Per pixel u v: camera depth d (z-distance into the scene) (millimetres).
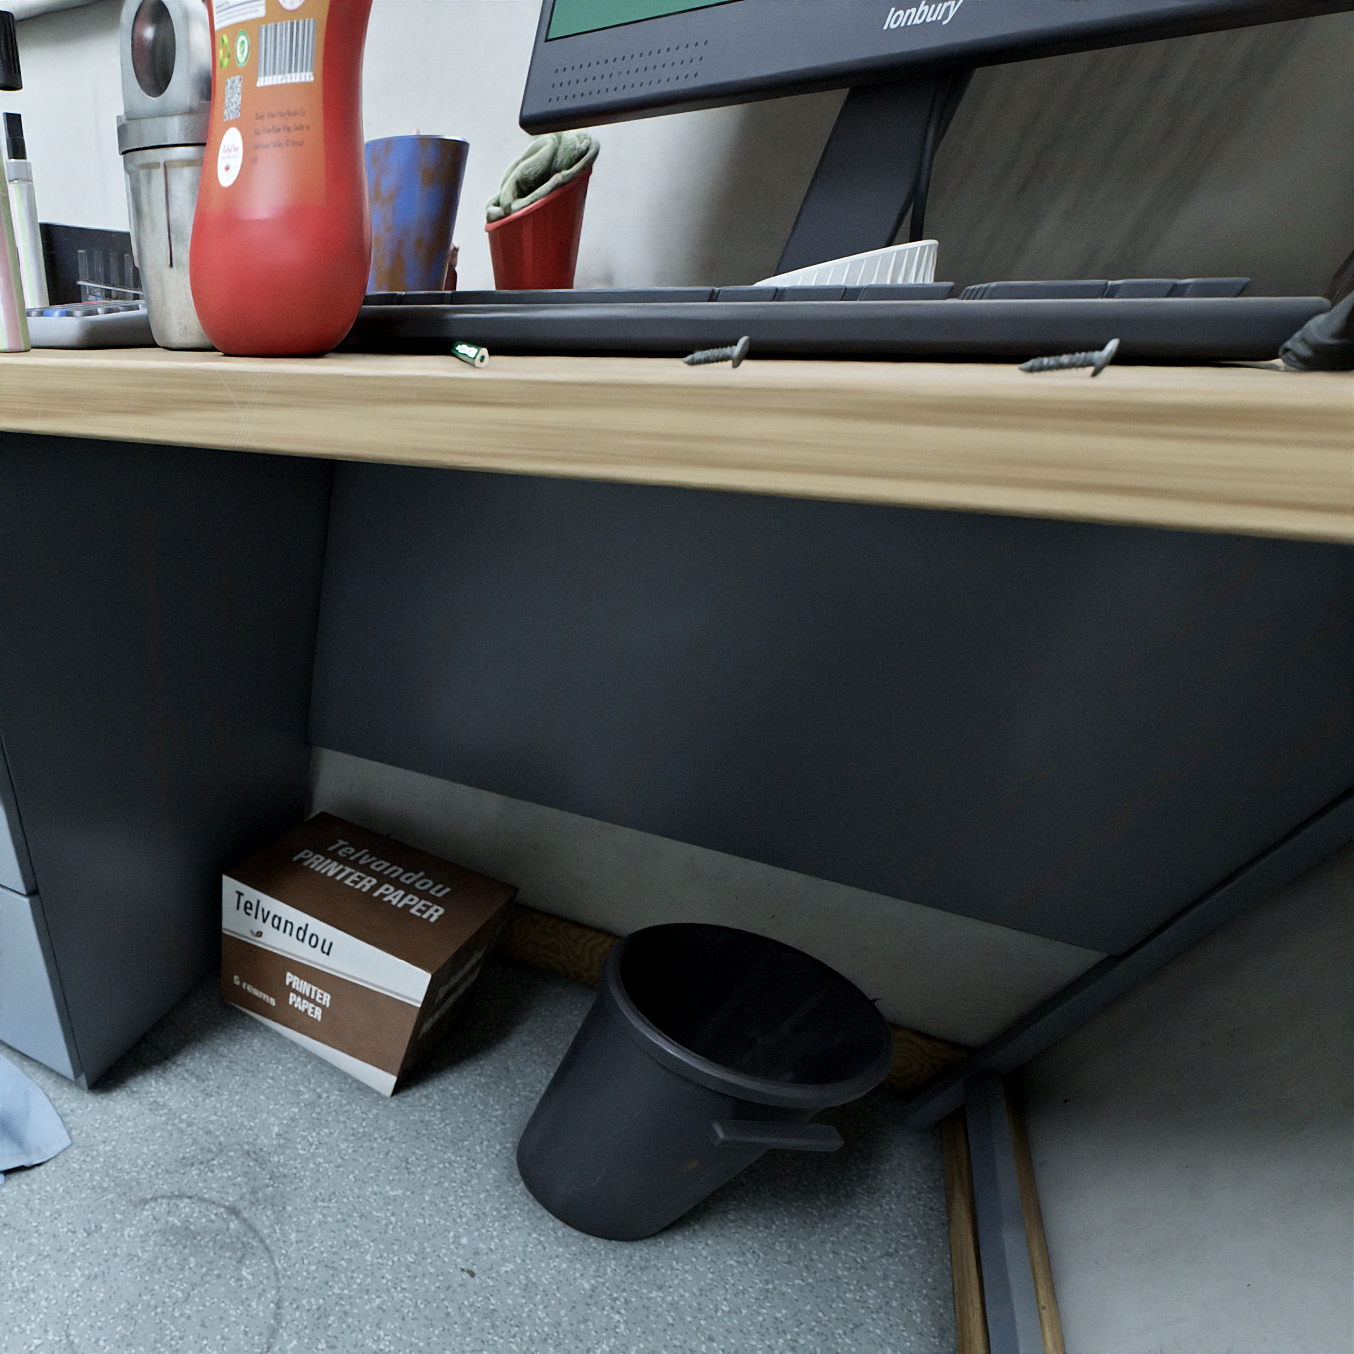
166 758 776
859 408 204
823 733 720
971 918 809
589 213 630
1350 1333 458
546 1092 813
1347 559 499
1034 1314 626
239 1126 935
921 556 607
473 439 257
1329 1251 489
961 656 632
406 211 476
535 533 744
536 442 248
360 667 940
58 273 583
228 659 795
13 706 567
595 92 475
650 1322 752
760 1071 735
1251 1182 558
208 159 278
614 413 232
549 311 299
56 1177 881
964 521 582
